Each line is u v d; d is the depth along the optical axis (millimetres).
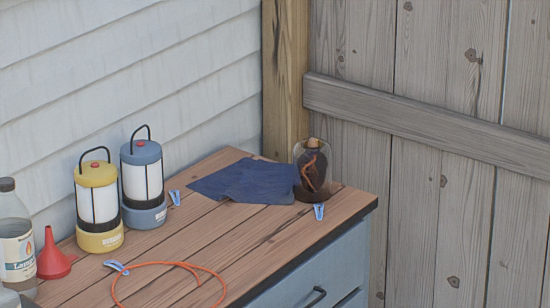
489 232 3023
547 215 2903
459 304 3156
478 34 2842
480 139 2894
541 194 2892
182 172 2978
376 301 3325
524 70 2803
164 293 2511
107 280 2554
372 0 2987
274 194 2877
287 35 3067
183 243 2685
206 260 2623
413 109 2980
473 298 3122
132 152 2667
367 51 3050
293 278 2648
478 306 3121
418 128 2991
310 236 2710
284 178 2947
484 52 2849
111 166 2618
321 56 3142
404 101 3003
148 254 2645
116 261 2603
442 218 3092
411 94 3015
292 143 3199
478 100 2905
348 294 2969
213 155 3057
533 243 2954
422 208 3119
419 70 2976
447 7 2866
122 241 2675
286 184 2920
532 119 2836
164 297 2498
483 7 2808
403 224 3174
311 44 3148
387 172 3146
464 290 3131
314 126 3239
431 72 2957
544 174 2821
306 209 2816
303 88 3164
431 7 2892
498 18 2795
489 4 2796
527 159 2835
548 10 2713
